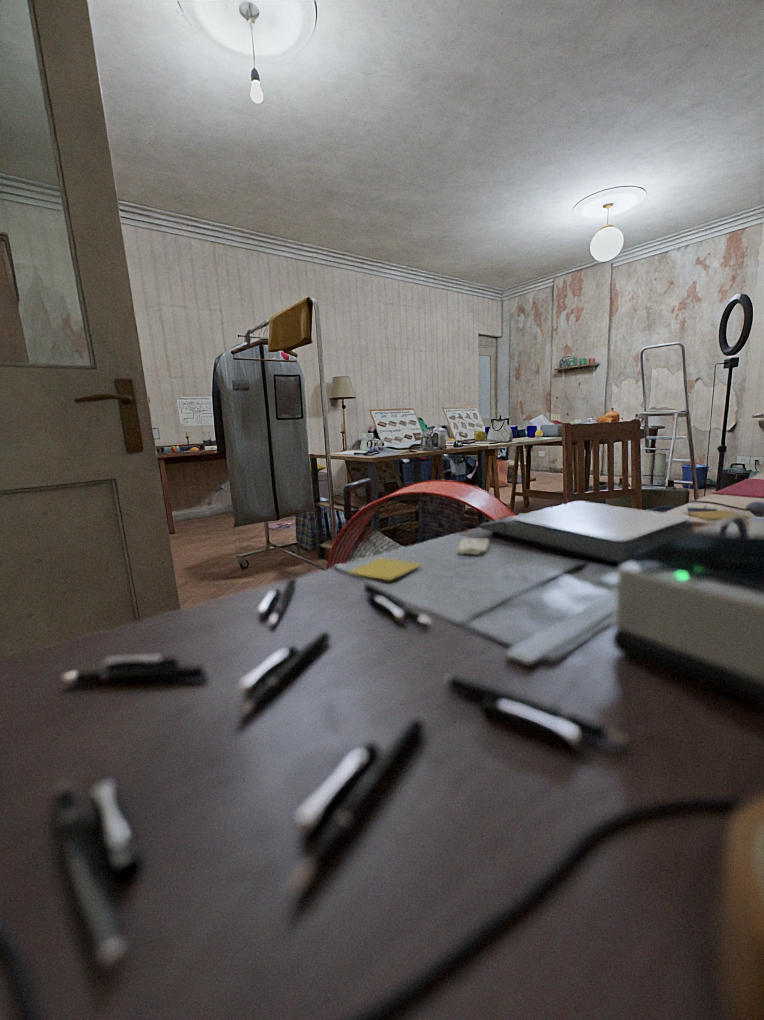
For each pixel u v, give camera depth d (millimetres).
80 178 1107
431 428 6325
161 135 3060
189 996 159
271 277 4958
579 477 2015
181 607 2380
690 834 211
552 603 466
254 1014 153
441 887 192
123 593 1296
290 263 5073
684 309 5381
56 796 241
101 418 1199
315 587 555
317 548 3361
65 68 1063
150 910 188
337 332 5564
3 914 189
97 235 1144
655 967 161
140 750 284
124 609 1303
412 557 657
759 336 4871
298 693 337
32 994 159
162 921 184
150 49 2367
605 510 729
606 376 6214
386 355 6080
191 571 2980
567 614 443
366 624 447
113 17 2173
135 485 1272
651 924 174
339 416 5740
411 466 5407
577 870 197
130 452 1250
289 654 377
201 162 3393
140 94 2679
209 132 3054
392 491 3253
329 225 4578
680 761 254
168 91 2667
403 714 307
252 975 164
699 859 199
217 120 2939
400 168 3604
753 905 135
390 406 6236
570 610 452
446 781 249
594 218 4643
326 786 249
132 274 4142
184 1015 154
